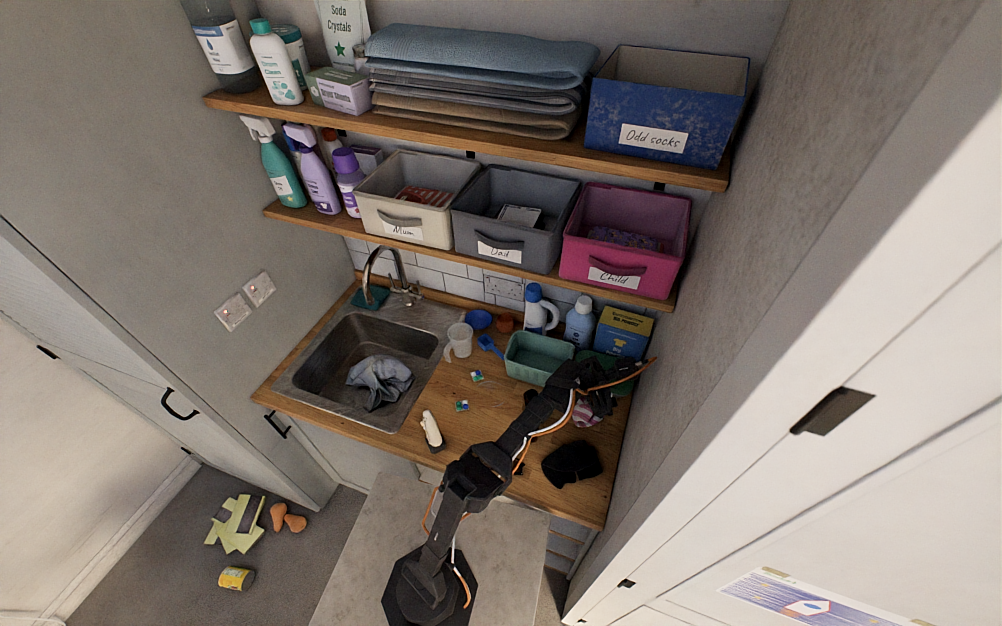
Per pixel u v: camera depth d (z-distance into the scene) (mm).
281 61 881
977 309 239
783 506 467
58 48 744
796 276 325
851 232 260
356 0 902
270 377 1427
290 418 1481
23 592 1556
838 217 283
